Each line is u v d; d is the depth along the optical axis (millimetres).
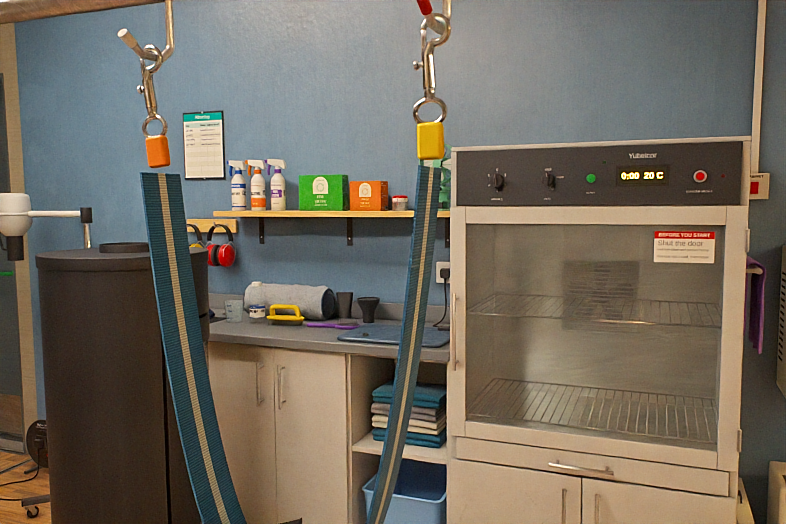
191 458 534
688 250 1820
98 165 3336
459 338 2074
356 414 2471
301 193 2798
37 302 3571
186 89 3104
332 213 2671
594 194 1893
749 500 2382
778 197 2265
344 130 2829
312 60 2855
